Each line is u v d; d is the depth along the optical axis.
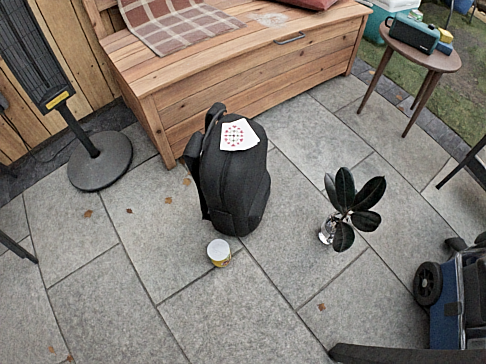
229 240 0.995
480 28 2.178
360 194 0.790
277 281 0.915
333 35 1.111
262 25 0.955
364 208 0.755
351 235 0.736
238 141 0.656
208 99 0.984
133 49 0.898
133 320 0.848
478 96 1.448
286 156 1.181
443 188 1.081
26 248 0.976
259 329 0.834
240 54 0.874
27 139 1.149
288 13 1.017
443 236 0.965
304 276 0.920
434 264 0.773
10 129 1.042
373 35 1.685
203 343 0.813
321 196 1.077
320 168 1.146
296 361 0.776
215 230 1.016
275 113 1.315
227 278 0.924
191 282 0.921
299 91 1.316
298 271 0.930
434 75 0.902
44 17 0.802
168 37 0.911
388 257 0.938
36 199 1.100
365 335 0.802
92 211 1.062
